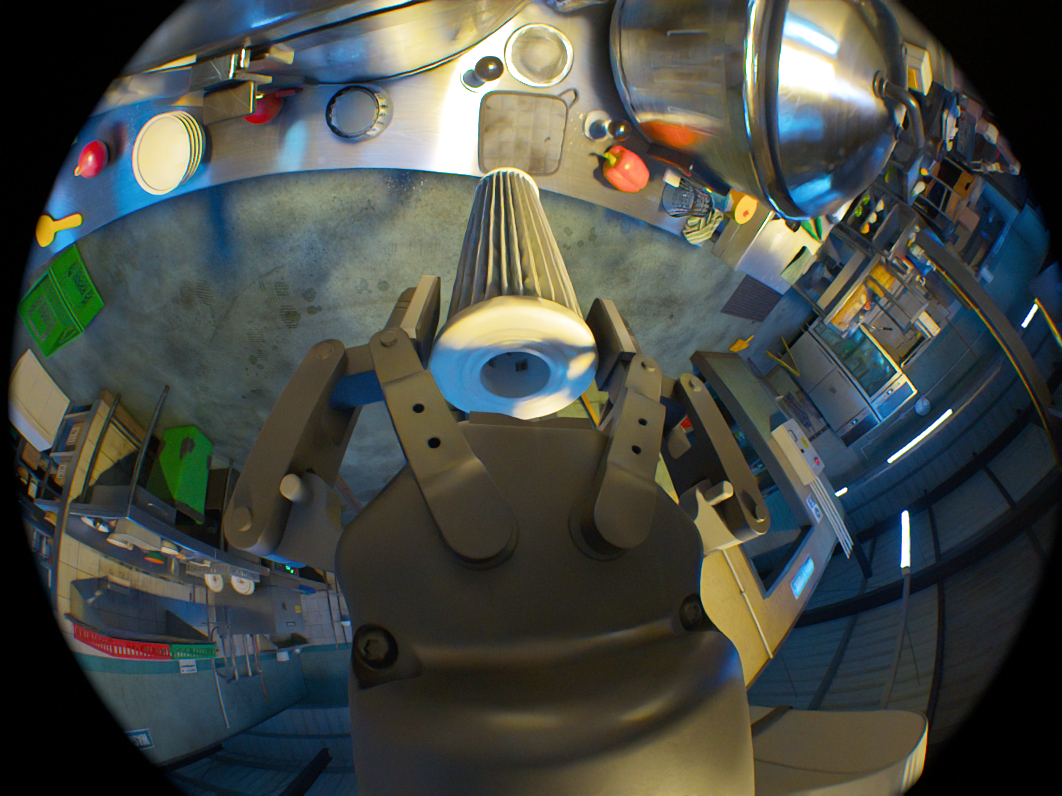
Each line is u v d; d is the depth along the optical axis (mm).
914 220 663
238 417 1354
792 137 157
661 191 507
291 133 213
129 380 655
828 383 3104
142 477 814
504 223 140
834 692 810
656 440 66
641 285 1815
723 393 2554
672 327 2329
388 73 179
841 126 117
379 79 204
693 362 2858
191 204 461
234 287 828
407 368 69
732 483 69
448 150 342
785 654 1715
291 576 2009
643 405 73
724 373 2747
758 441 2222
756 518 62
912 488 2088
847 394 2829
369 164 310
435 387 61
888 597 1125
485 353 100
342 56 91
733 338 2910
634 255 1589
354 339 1380
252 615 1343
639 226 1424
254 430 1505
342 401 75
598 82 299
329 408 76
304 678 2010
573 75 284
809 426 3864
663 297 1981
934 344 1737
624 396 75
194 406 1092
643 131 343
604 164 418
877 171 160
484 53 228
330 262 1009
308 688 1939
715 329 2607
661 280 1830
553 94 307
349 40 69
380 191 877
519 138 352
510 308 86
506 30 204
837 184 186
